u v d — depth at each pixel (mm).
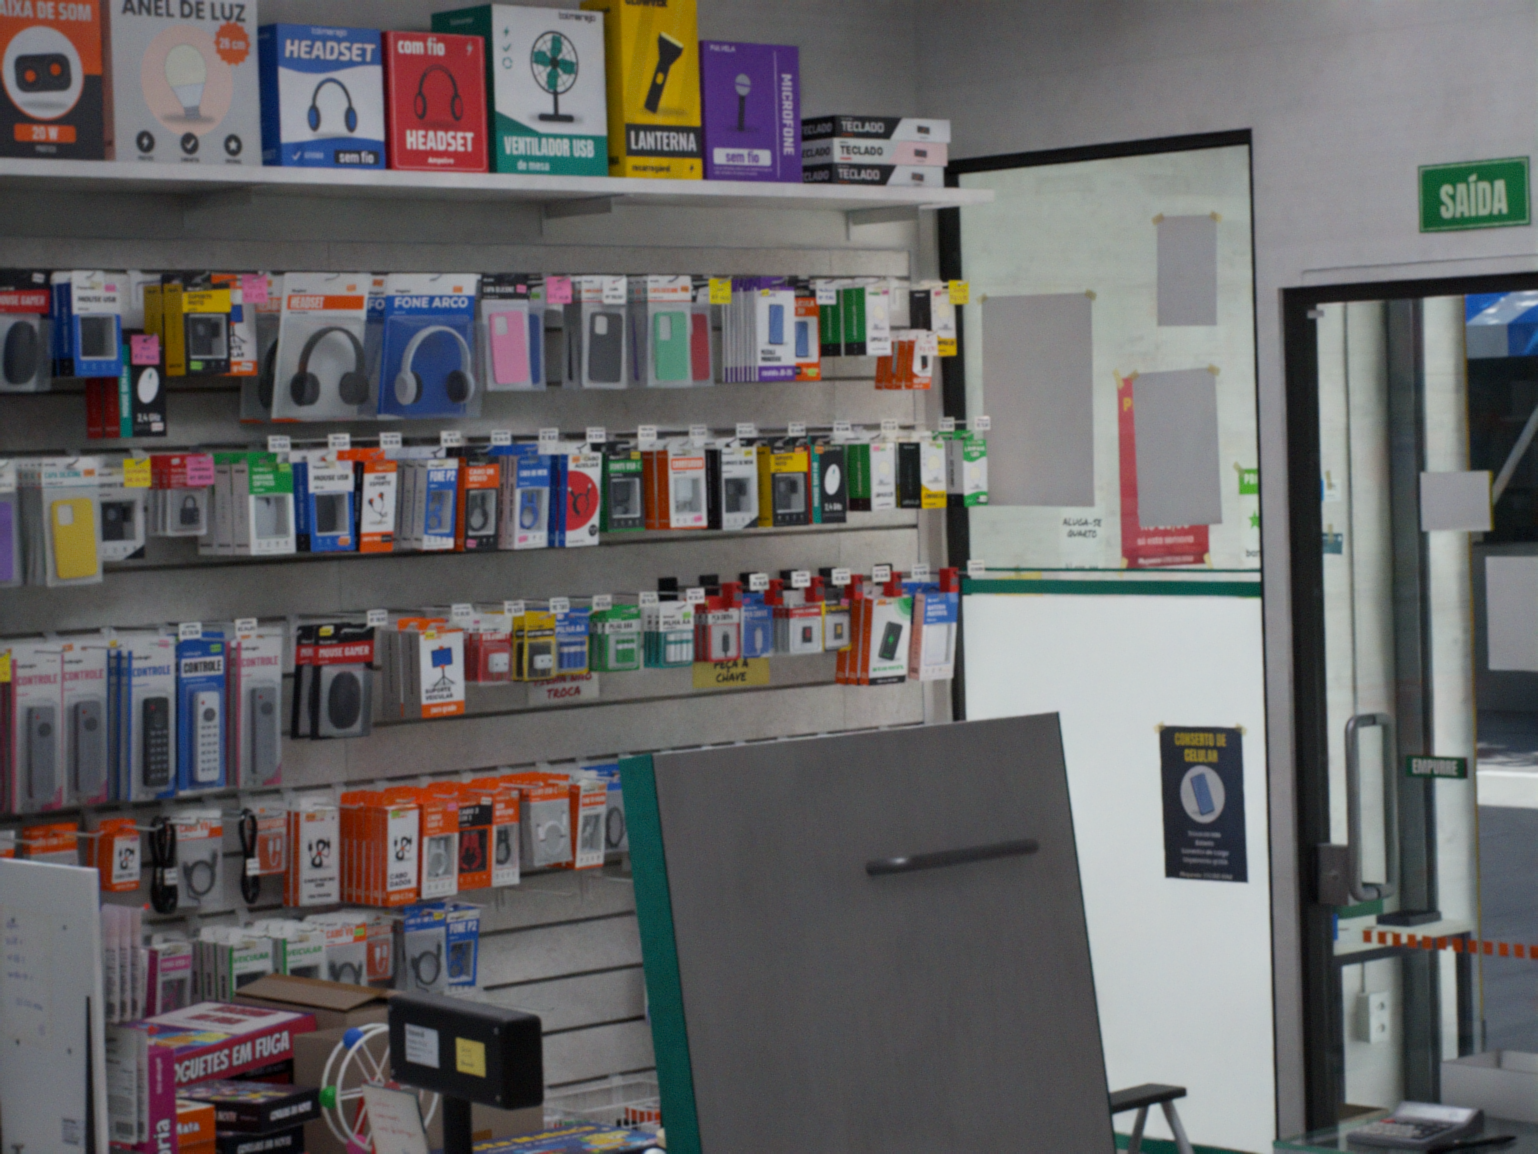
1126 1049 7349
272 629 6403
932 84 7571
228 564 6470
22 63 5905
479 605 6644
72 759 6145
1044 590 7453
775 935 2298
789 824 2318
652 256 7107
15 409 6168
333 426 6604
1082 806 7405
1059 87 7317
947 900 2400
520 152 6600
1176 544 8370
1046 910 2460
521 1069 3382
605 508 6810
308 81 6265
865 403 7490
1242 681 7089
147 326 6221
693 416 7179
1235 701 7104
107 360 6039
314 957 6367
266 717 6380
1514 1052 4667
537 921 6922
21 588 6177
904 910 2374
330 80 6294
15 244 6167
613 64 6752
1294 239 6907
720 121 6907
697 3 7206
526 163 6610
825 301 7161
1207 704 7155
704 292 7067
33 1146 4084
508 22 6580
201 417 6416
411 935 6556
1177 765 7217
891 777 2382
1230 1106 7159
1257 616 7054
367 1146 5150
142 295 6332
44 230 6225
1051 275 8091
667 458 6864
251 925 6490
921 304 7440
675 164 6816
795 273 7359
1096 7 7237
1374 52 6752
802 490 7079
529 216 6927
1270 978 7072
